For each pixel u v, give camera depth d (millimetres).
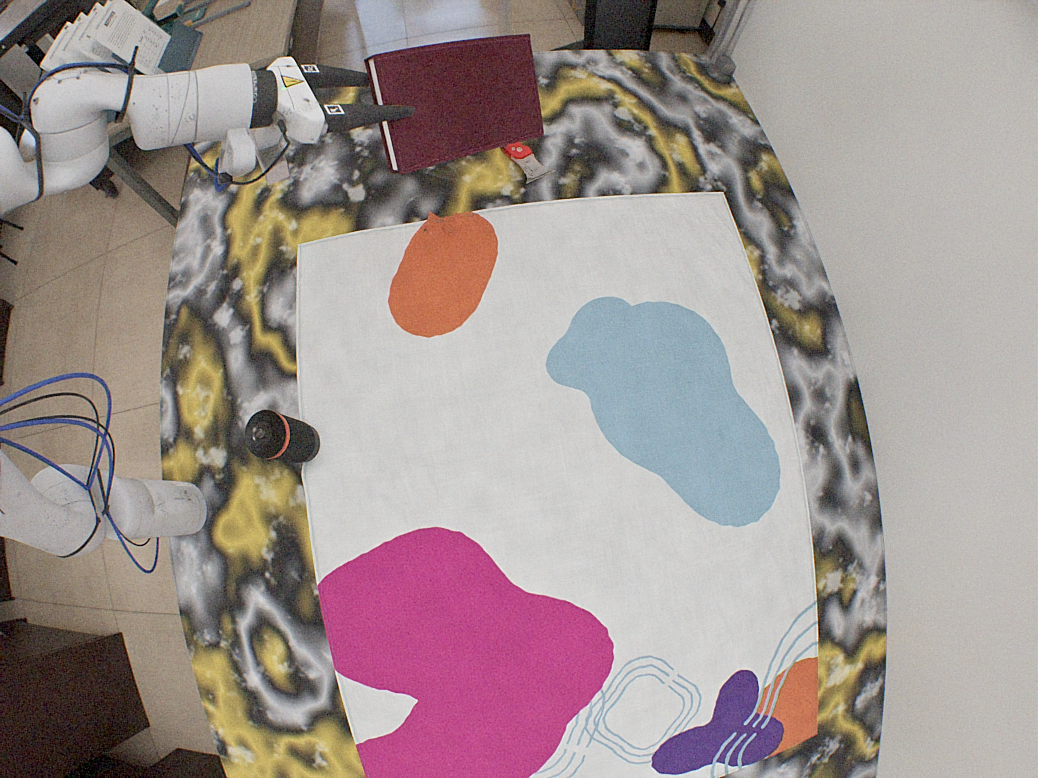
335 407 706
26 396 1441
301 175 814
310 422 700
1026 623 294
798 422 700
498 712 592
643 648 617
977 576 404
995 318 384
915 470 569
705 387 714
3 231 1693
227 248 778
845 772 522
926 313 522
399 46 1854
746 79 846
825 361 726
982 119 323
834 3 496
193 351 729
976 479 430
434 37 1868
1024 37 213
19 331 1523
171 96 273
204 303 751
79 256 1612
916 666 497
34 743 594
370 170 813
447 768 564
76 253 1617
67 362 1482
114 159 998
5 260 1636
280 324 740
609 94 863
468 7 1935
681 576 644
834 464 682
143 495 512
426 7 1941
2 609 1171
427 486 679
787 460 684
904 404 594
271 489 674
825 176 699
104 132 257
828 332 739
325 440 694
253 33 917
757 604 628
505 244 772
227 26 938
